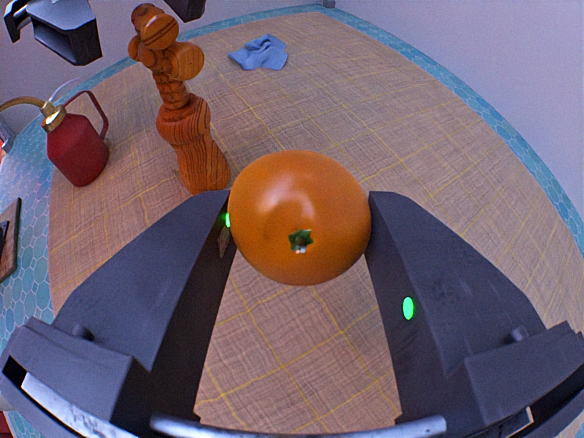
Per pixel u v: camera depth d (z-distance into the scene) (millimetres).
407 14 422
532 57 235
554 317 188
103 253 228
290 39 448
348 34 475
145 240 67
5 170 301
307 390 178
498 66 315
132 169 281
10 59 207
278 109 329
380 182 275
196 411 163
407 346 51
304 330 203
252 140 301
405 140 309
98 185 271
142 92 366
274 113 325
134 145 300
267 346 196
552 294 204
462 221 254
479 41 318
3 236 212
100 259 224
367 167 284
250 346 195
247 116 322
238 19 529
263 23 502
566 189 283
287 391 177
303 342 198
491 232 247
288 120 319
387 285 70
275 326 204
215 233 76
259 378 182
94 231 240
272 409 169
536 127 303
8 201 260
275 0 547
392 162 289
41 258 218
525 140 341
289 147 294
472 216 257
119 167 284
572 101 201
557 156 281
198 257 62
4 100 263
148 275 55
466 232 247
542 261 227
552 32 163
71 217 247
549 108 257
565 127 239
